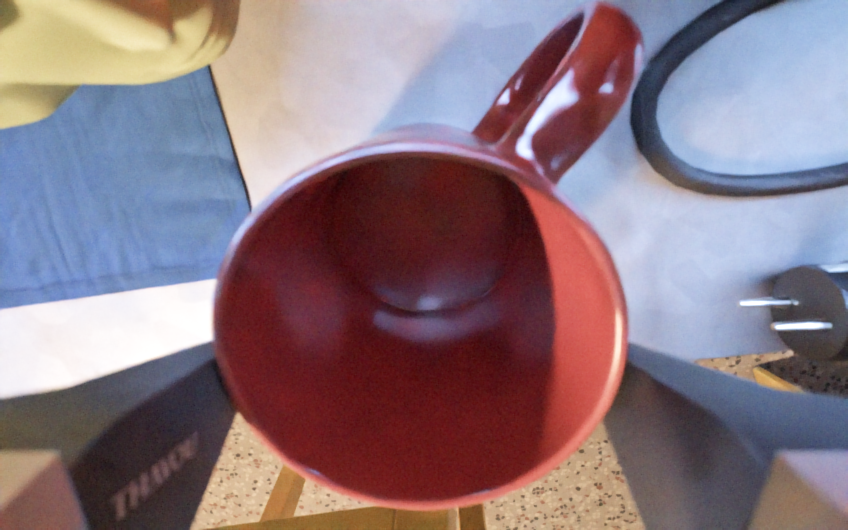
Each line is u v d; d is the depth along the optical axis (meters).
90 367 0.203
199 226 0.176
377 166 0.162
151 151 0.166
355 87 0.157
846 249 0.171
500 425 0.109
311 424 0.103
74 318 0.194
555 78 0.078
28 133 0.165
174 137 0.164
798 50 0.148
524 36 0.149
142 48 0.090
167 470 0.069
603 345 0.086
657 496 0.073
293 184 0.071
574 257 0.097
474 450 0.106
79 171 0.169
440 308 0.183
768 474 0.050
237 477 1.046
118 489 0.058
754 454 0.052
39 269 0.185
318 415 0.107
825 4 0.143
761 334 0.185
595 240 0.073
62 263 0.183
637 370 0.080
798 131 0.157
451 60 0.152
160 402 0.067
